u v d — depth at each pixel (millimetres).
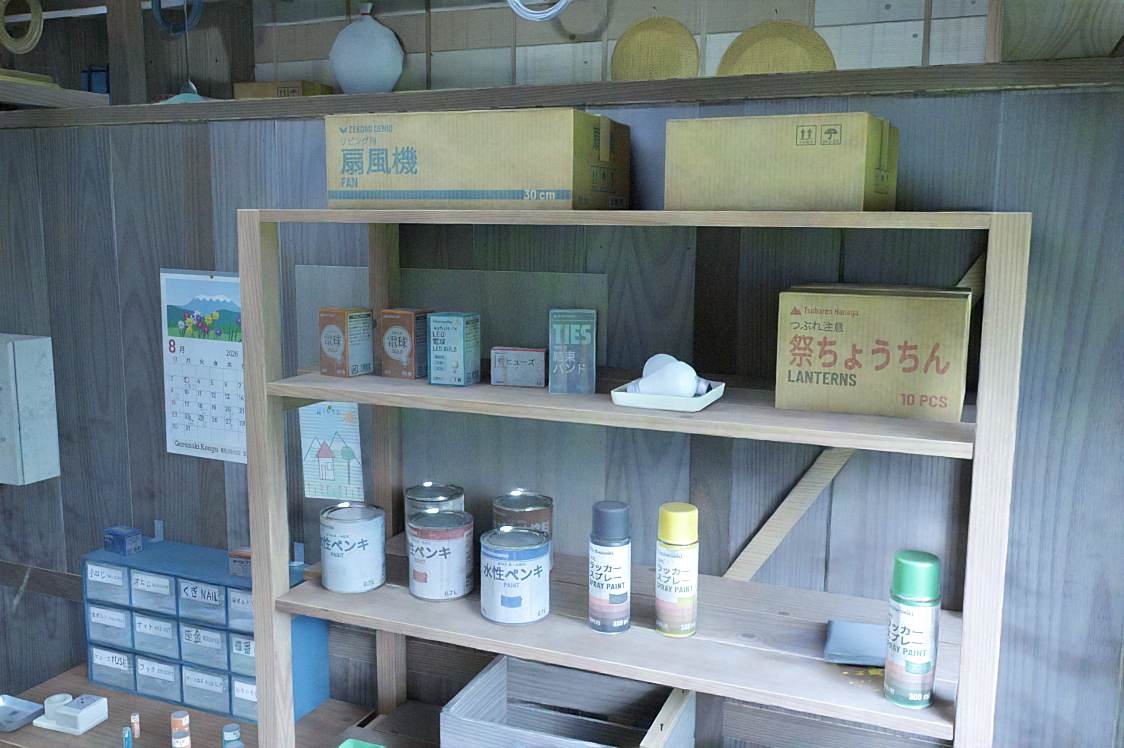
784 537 1771
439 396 1529
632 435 1857
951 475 1646
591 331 1540
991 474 1225
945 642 1546
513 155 1499
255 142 2099
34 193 2366
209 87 5398
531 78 4670
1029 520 1608
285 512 1714
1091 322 1536
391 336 1687
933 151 1588
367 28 4705
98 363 2361
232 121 2116
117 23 3423
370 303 1981
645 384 1460
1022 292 1185
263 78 5254
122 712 2145
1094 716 1610
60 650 2544
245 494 2238
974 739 1276
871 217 1242
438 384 1627
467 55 4781
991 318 1202
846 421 1360
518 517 1786
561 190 1481
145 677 2248
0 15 4420
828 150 1330
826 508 1735
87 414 2397
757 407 1457
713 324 1766
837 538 1733
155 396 2306
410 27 4879
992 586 1242
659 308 1804
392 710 2094
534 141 1485
